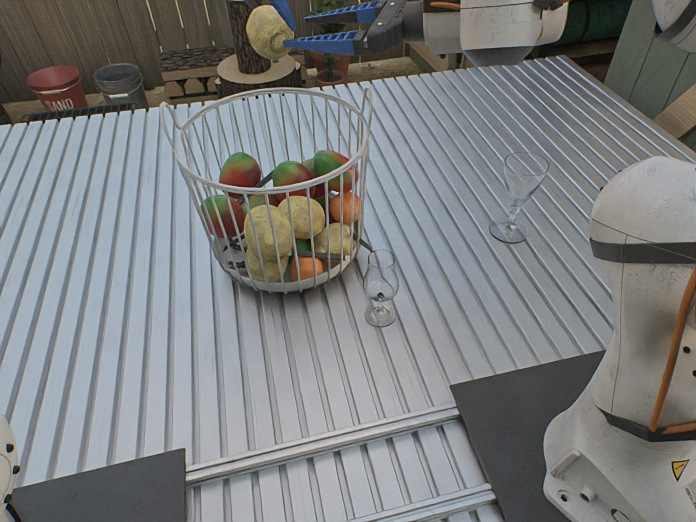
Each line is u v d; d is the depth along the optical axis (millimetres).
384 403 721
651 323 434
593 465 545
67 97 2727
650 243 396
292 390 739
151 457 645
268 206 697
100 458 673
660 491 511
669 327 436
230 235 846
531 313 845
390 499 628
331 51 727
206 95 2794
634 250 410
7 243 980
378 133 1247
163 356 786
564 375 719
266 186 1098
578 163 1138
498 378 717
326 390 738
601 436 533
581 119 1275
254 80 2196
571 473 583
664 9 560
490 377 718
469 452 668
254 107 1352
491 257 929
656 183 407
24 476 671
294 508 622
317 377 768
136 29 2857
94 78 2726
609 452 531
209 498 633
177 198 1073
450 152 1181
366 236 989
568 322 819
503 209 1034
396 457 677
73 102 2765
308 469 658
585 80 1436
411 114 1311
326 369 763
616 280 445
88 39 2837
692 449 503
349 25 3122
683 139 1372
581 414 564
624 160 1143
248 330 819
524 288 873
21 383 757
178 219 1023
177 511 598
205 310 851
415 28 719
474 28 606
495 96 1371
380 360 773
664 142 1192
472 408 685
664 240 391
